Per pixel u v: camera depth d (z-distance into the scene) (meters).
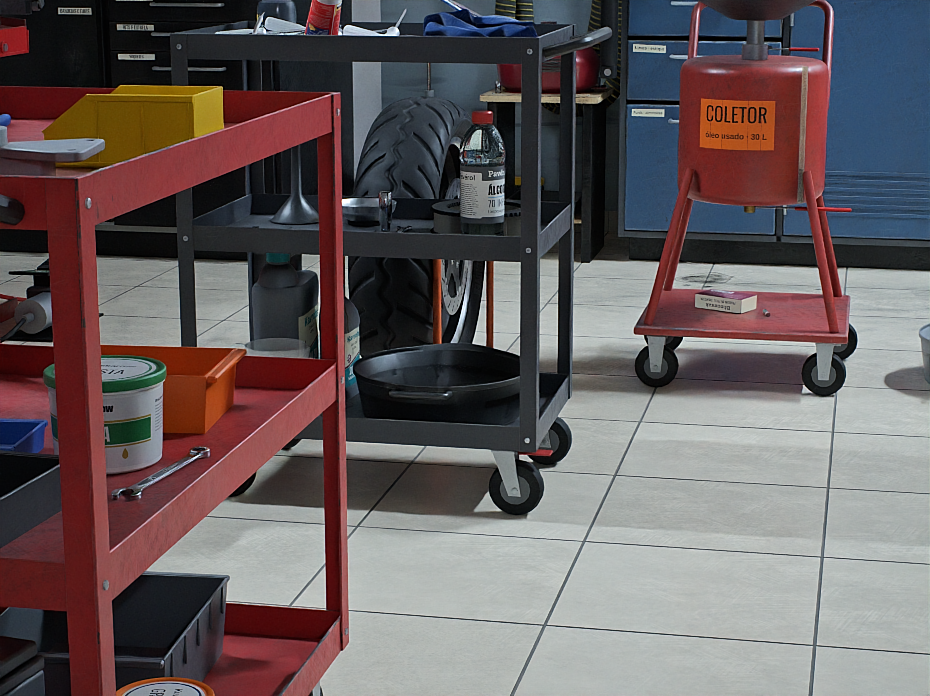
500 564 3.175
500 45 3.221
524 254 3.290
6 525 1.811
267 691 2.317
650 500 3.523
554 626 2.902
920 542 3.285
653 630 2.881
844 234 5.768
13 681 1.966
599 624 2.906
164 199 5.915
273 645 2.463
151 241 6.029
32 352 2.480
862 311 5.205
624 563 3.180
